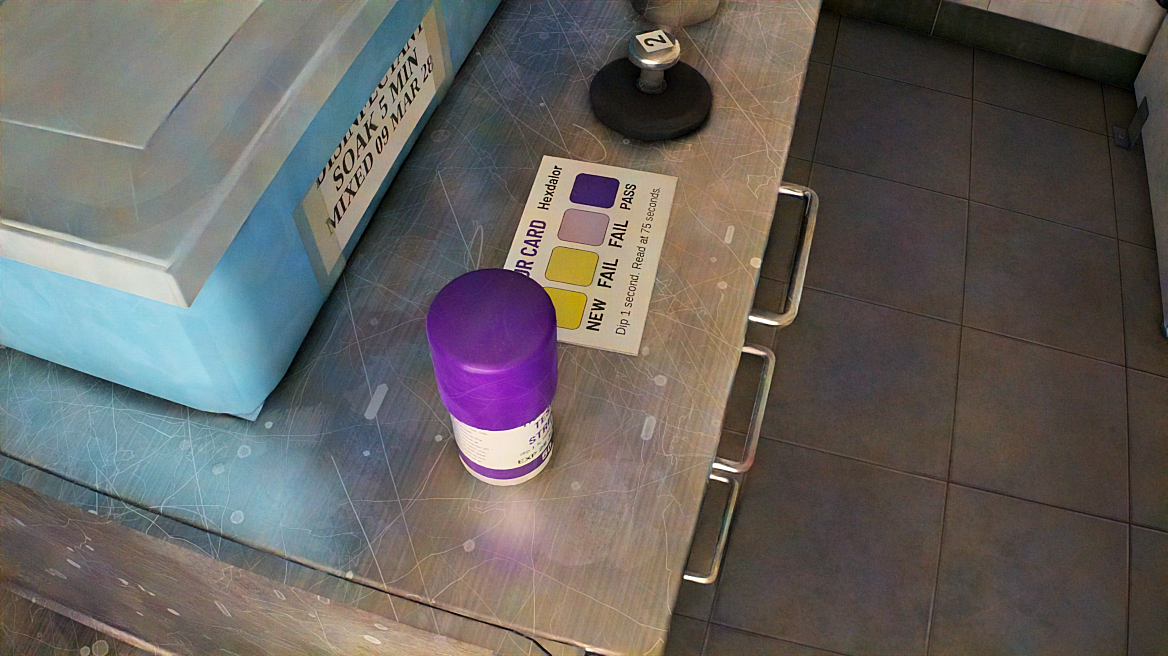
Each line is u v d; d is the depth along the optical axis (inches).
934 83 77.57
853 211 68.59
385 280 19.35
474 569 15.92
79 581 20.56
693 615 51.14
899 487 55.97
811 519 54.64
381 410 17.61
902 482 56.17
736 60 23.75
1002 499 55.64
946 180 70.92
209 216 12.19
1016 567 53.09
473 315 14.24
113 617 22.37
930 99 76.32
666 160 21.58
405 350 18.40
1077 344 62.52
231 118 13.20
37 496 16.37
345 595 15.53
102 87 13.52
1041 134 74.70
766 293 63.96
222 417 17.37
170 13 14.59
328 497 16.55
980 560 53.33
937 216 68.71
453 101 22.51
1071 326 63.39
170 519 16.13
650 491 16.89
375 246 19.86
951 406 59.35
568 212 20.49
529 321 14.23
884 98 76.04
